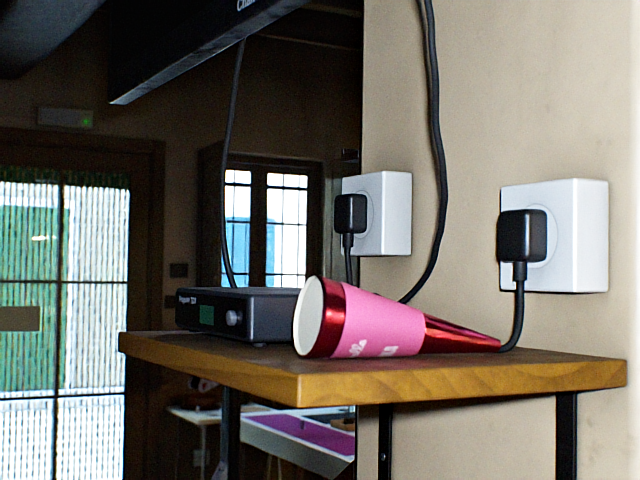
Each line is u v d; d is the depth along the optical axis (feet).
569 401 2.247
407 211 2.906
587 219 2.129
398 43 3.030
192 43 2.783
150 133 15.931
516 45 2.494
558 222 2.157
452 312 2.714
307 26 15.981
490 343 2.128
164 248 16.002
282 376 1.738
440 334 2.055
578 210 2.115
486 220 2.585
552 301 2.335
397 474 2.950
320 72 17.644
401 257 2.971
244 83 16.843
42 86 15.041
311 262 17.824
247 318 2.242
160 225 15.929
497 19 2.571
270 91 17.102
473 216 2.639
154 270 15.855
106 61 15.580
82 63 15.377
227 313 2.307
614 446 2.134
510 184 2.497
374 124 3.150
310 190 17.855
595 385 2.047
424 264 2.853
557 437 2.280
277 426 13.285
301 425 13.107
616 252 2.148
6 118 14.747
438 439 2.756
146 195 15.866
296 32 15.961
